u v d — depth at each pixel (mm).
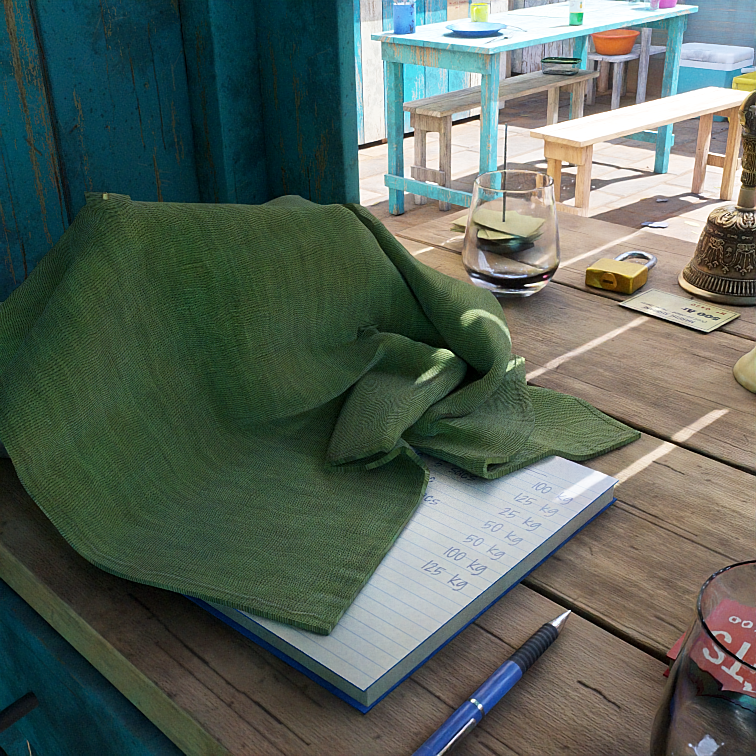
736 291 838
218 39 822
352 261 630
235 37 833
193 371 593
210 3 809
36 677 565
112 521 534
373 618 474
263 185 902
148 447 559
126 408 554
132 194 856
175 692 455
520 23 3993
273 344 604
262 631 479
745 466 614
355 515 544
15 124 766
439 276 665
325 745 425
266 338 599
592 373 733
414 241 1020
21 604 569
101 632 494
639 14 4129
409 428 613
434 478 583
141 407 561
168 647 482
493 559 512
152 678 464
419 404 594
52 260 578
